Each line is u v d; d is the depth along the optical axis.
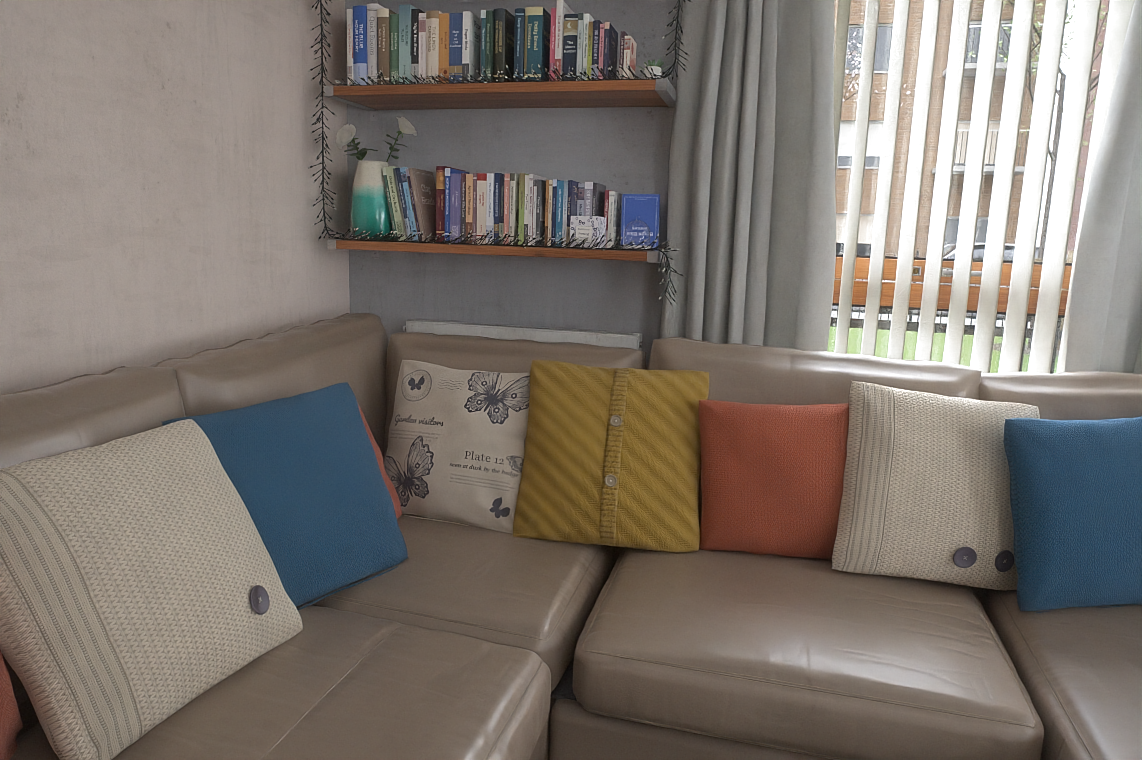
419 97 2.343
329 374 2.017
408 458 2.029
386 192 2.447
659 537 1.876
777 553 1.860
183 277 1.980
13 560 1.064
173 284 1.949
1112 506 1.607
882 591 1.720
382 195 2.451
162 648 1.157
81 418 1.339
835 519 1.803
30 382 1.589
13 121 1.509
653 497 1.881
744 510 1.835
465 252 2.322
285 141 2.339
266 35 2.215
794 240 2.248
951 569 1.718
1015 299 2.264
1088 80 2.090
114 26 1.717
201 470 1.364
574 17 2.201
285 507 1.528
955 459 1.725
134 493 1.227
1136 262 2.038
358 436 1.734
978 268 2.358
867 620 1.592
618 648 1.510
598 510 1.885
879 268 2.321
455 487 1.981
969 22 2.136
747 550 1.870
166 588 1.186
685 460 1.903
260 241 2.263
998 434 1.742
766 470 1.815
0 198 1.497
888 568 1.741
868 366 1.960
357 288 2.747
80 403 1.387
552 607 1.645
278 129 2.302
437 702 1.279
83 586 1.103
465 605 1.625
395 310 2.721
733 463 1.843
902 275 2.332
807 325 2.211
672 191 2.306
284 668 1.336
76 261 1.672
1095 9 2.067
